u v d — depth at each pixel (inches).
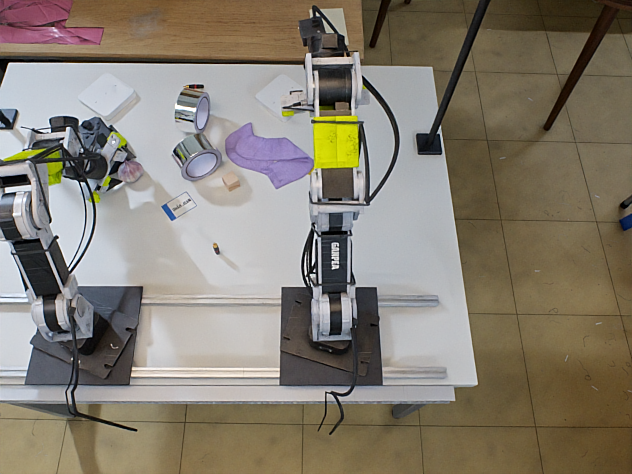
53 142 36.96
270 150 49.45
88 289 41.98
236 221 46.18
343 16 58.38
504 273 77.26
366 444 66.35
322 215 31.96
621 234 80.60
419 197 47.68
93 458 64.90
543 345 72.54
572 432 67.48
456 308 43.03
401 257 44.97
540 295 75.84
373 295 42.28
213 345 41.23
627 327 73.95
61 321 34.65
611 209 82.56
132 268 43.98
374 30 93.27
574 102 92.18
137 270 43.91
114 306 41.40
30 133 37.55
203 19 57.78
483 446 66.52
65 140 37.19
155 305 42.41
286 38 56.75
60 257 34.30
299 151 48.99
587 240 80.00
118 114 51.16
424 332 42.07
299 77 53.76
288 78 52.60
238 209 46.72
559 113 90.99
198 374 39.42
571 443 66.88
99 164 42.37
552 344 72.63
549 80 94.35
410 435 66.94
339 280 34.99
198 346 41.17
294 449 65.91
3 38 55.93
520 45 98.08
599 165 86.28
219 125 50.81
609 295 76.06
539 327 73.69
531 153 87.04
